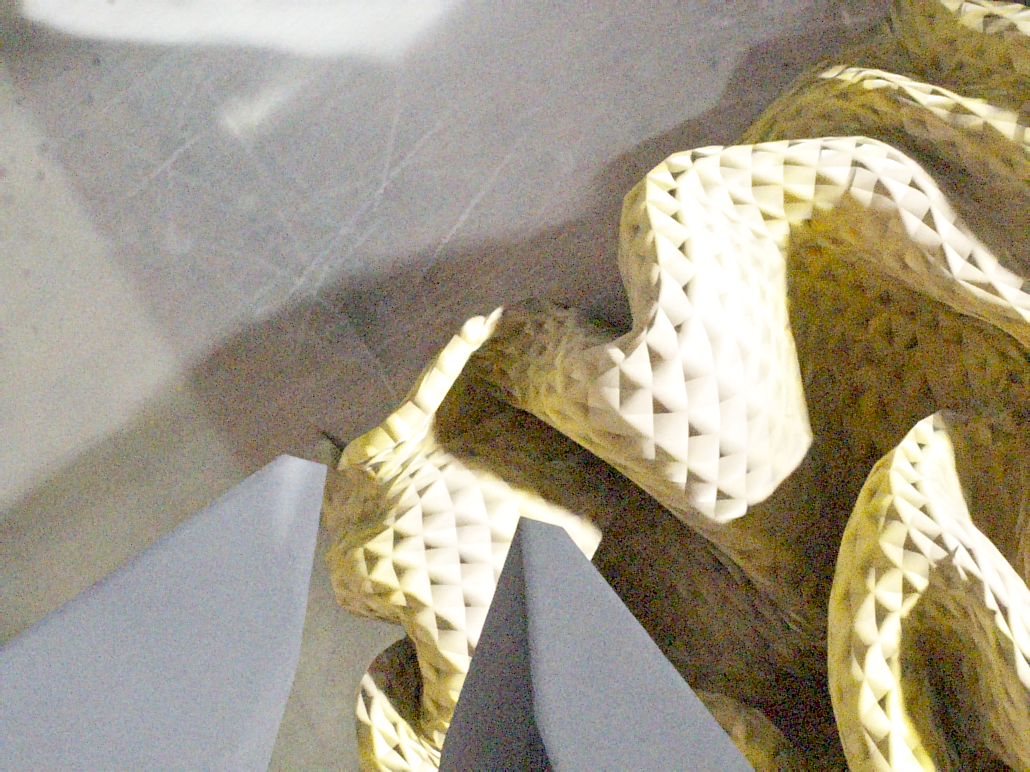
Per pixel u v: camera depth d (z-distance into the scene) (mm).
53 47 268
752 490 228
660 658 69
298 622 65
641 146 249
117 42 265
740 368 222
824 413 239
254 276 262
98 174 267
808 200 229
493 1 253
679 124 248
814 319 237
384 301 258
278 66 260
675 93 248
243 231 263
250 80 261
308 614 263
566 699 65
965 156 225
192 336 265
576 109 251
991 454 229
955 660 219
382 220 258
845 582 218
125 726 56
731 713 233
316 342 261
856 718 216
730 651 241
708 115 247
